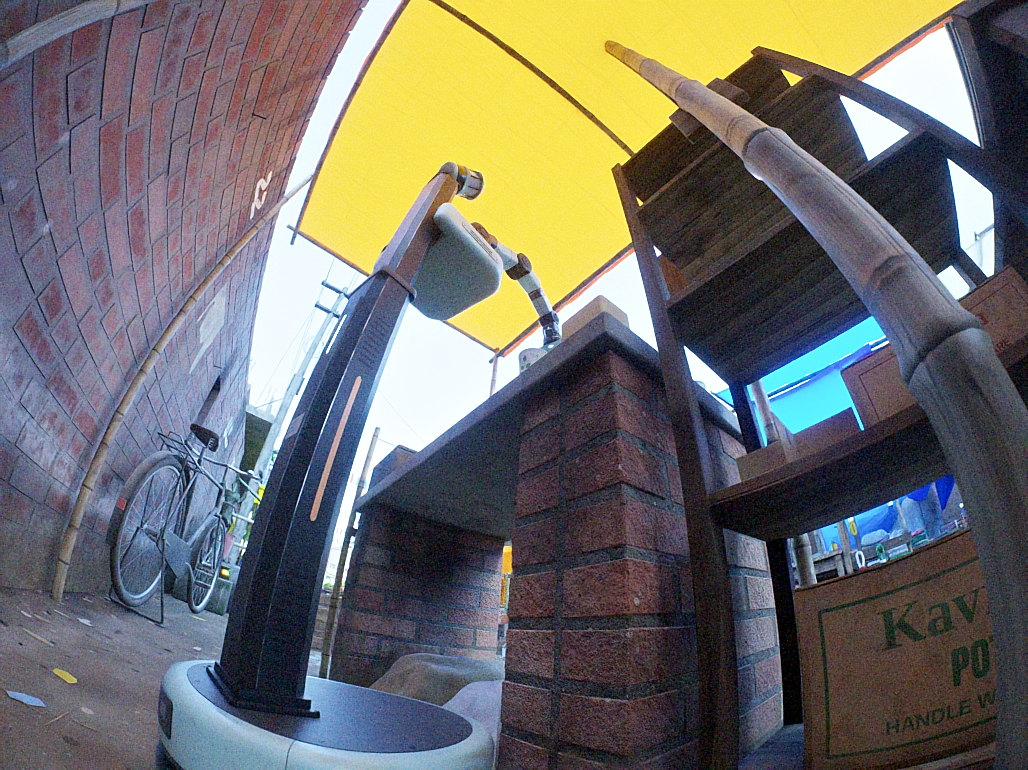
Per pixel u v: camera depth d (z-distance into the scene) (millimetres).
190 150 693
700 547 412
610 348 648
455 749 273
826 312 609
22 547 332
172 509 1846
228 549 2691
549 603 497
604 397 603
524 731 408
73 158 286
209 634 1224
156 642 697
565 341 710
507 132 1643
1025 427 81
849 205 204
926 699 151
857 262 195
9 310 255
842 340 2826
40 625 249
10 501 302
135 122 411
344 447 452
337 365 492
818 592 302
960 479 113
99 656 352
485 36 1261
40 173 217
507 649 515
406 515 1474
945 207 375
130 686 334
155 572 1619
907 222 423
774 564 564
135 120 407
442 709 441
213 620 1679
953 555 200
